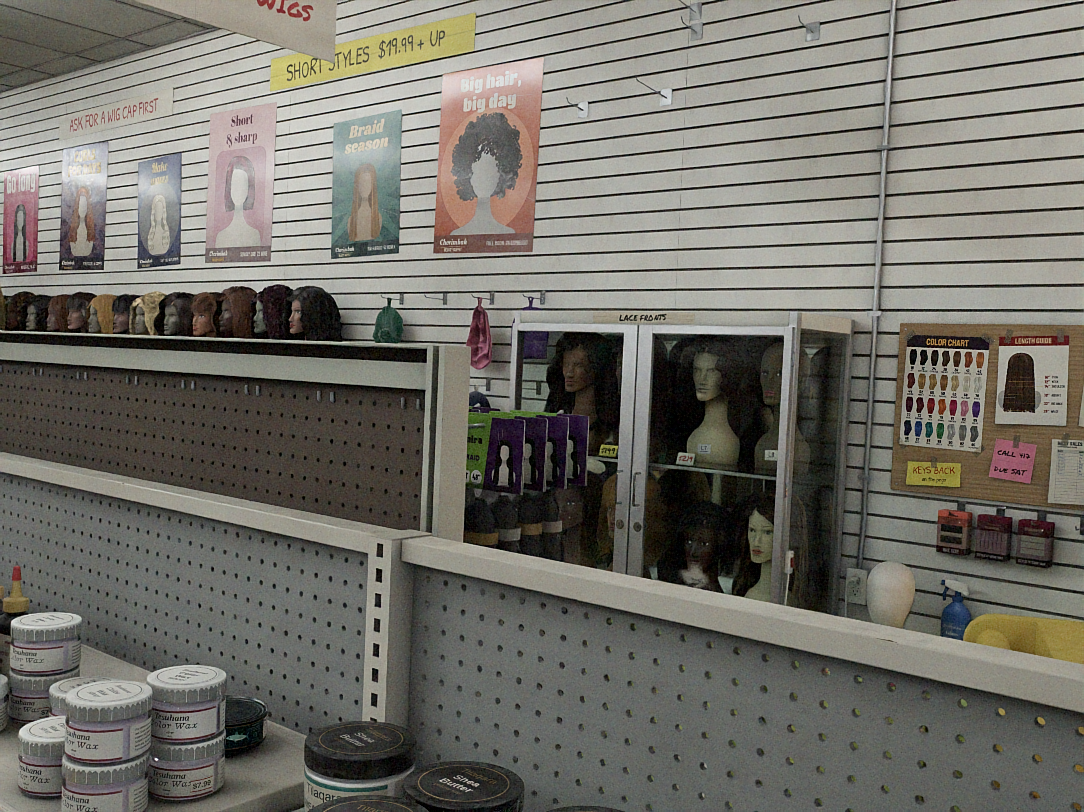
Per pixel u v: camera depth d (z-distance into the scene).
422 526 1.163
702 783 0.880
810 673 0.819
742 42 3.888
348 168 5.294
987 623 2.460
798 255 3.751
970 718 0.742
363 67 5.218
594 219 4.323
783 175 3.786
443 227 4.872
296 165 5.562
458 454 1.165
